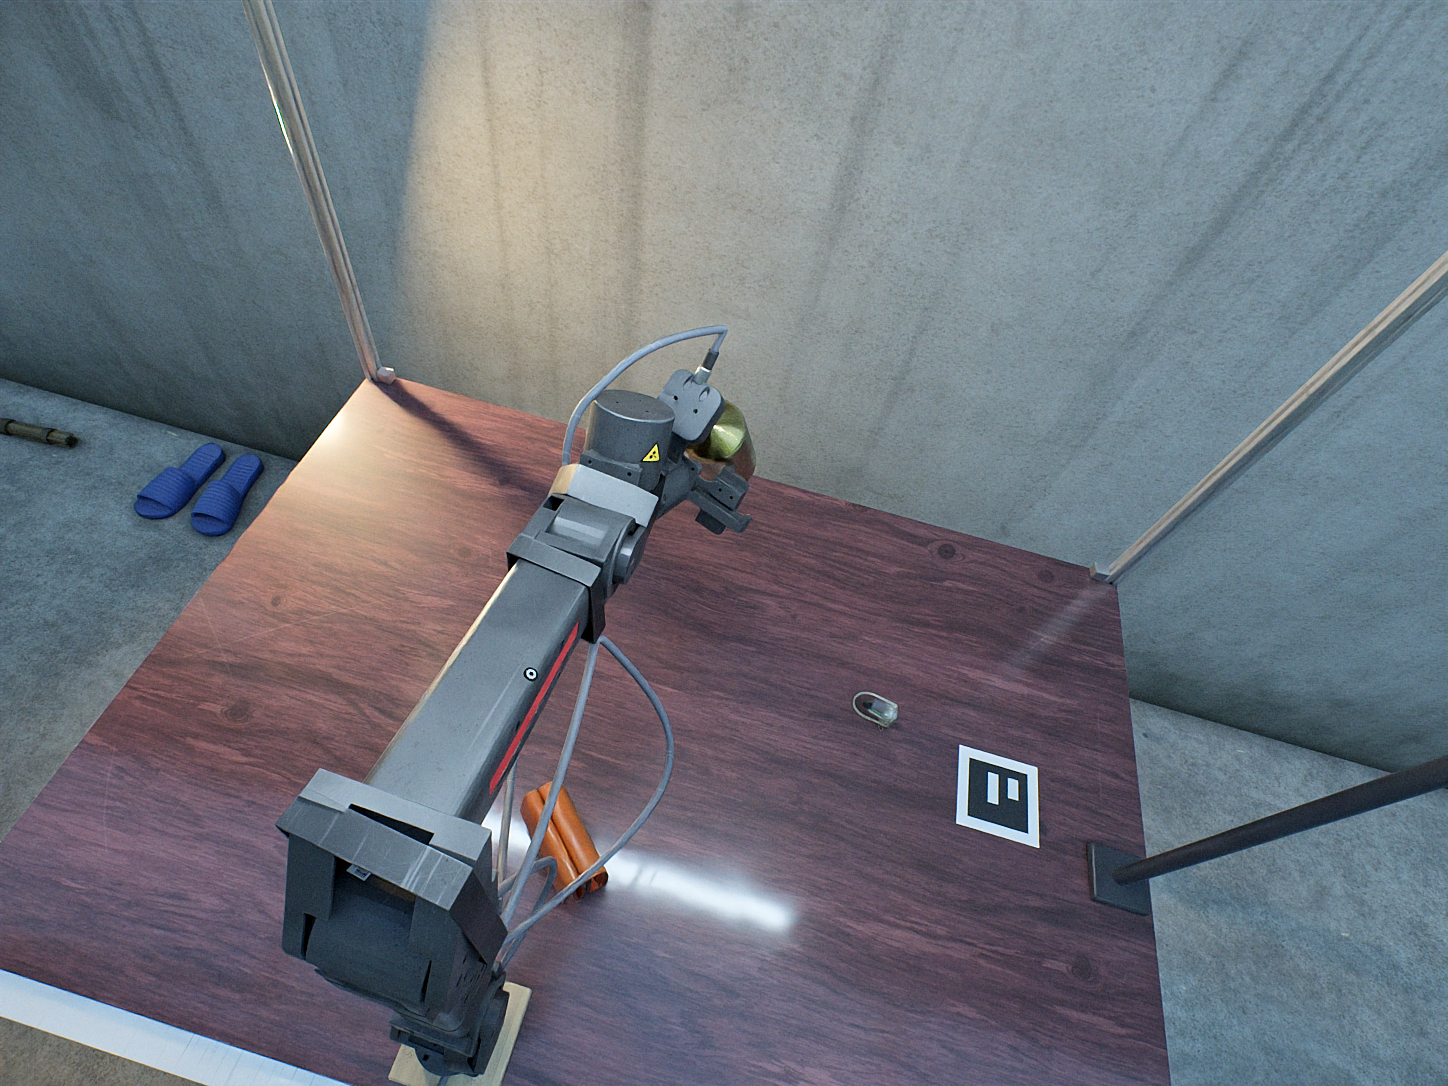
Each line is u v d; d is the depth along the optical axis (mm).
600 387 512
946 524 1586
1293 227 966
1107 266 1068
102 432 2039
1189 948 1586
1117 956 759
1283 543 1389
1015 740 885
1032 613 995
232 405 1922
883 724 867
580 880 576
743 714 864
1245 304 1060
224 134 1275
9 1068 1257
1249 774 1839
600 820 777
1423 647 1508
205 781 755
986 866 796
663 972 704
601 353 1453
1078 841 823
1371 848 1765
